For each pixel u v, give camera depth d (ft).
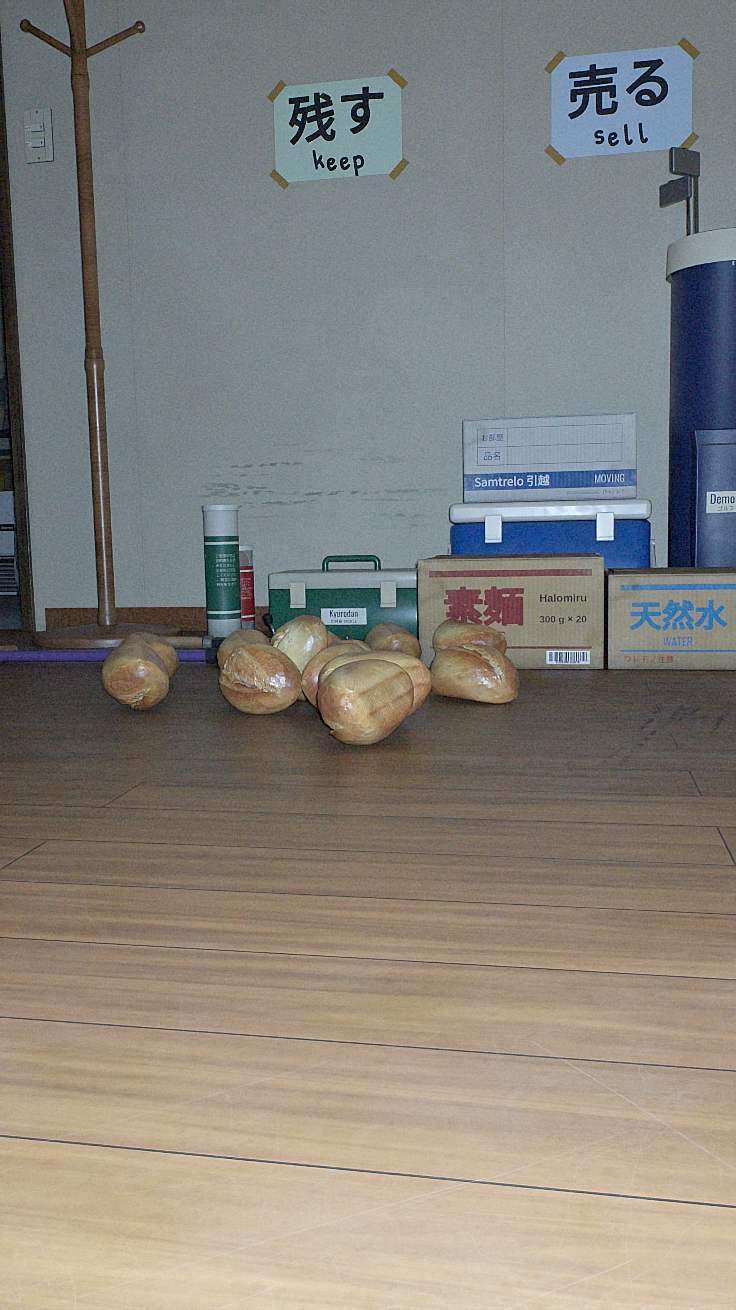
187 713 4.799
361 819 2.994
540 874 2.492
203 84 8.213
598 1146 1.401
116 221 8.476
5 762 3.847
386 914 2.256
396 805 3.137
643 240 7.744
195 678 5.934
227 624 7.918
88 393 7.939
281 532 8.528
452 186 7.953
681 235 7.691
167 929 2.198
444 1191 1.313
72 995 1.893
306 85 8.064
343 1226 1.251
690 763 3.597
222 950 2.082
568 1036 1.702
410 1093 1.542
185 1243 1.227
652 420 7.884
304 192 8.166
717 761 3.618
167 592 8.775
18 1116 1.503
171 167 8.339
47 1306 1.132
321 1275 1.170
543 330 7.954
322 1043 1.697
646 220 7.724
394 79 7.936
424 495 8.274
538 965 1.979
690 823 2.884
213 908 2.314
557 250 7.866
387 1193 1.311
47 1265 1.195
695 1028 1.720
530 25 7.713
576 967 1.966
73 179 8.501
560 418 7.034
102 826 2.980
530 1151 1.393
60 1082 1.594
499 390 8.068
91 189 7.778
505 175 7.872
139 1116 1.496
